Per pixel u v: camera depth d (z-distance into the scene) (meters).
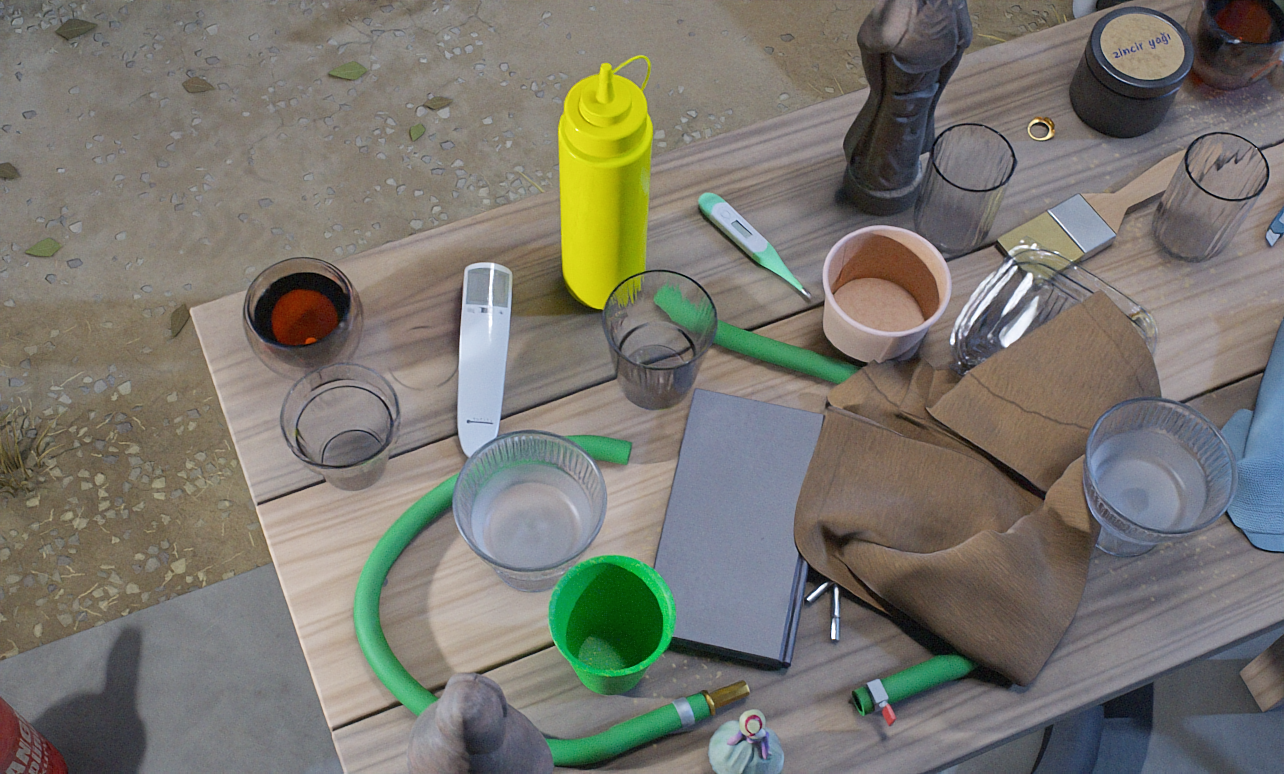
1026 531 1.197
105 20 2.423
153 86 2.369
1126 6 1.476
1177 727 1.964
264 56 2.400
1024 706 1.172
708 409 1.256
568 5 2.459
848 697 1.172
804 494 1.223
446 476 1.244
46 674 1.958
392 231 2.265
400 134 2.341
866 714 1.156
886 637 1.193
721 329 1.289
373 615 1.174
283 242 2.252
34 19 2.420
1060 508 1.222
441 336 1.300
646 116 1.129
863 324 1.304
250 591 2.013
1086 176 1.388
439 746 0.884
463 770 0.887
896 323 1.306
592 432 1.264
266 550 2.042
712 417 1.253
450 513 1.230
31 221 2.257
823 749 1.154
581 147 1.130
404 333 1.300
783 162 1.387
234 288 2.216
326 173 2.307
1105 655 1.191
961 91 1.427
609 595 1.142
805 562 1.200
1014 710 1.170
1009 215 1.368
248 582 2.018
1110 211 1.355
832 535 1.212
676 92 2.389
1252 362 1.308
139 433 2.112
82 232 2.251
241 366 1.283
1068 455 1.227
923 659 1.186
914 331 1.230
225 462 2.096
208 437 2.112
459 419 1.248
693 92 2.389
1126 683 1.182
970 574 1.164
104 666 1.964
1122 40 1.367
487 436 1.247
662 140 2.348
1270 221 1.372
